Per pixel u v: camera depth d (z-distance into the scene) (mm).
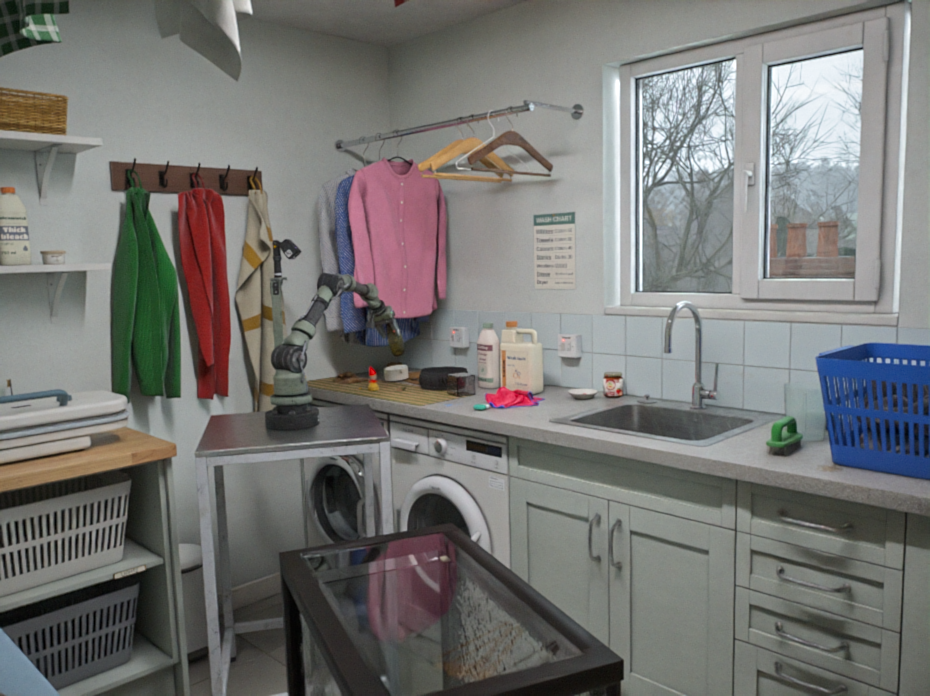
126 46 2781
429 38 3393
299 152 3308
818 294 2370
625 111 2804
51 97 2622
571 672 1163
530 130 3050
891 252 2234
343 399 3052
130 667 2466
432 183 3294
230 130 3082
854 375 1783
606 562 2269
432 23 3250
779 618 1918
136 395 2892
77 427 2308
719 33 2468
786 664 1909
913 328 2159
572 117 2902
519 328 3194
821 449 2014
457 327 3417
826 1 2233
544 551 2448
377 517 3026
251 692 2610
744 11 2404
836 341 2309
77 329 2731
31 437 2226
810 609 1852
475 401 2810
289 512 3397
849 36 2232
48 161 2532
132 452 2315
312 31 3312
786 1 2312
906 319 2174
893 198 2216
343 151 3465
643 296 2833
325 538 3240
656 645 2185
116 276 2753
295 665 1679
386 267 3165
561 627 1305
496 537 2583
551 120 2973
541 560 2461
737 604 1985
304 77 3300
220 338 3048
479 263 3324
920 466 1729
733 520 1968
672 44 2586
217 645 2264
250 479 3251
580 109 2865
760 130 2443
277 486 3345
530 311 3149
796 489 1804
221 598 3183
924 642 1680
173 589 2499
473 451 2611
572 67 2878
